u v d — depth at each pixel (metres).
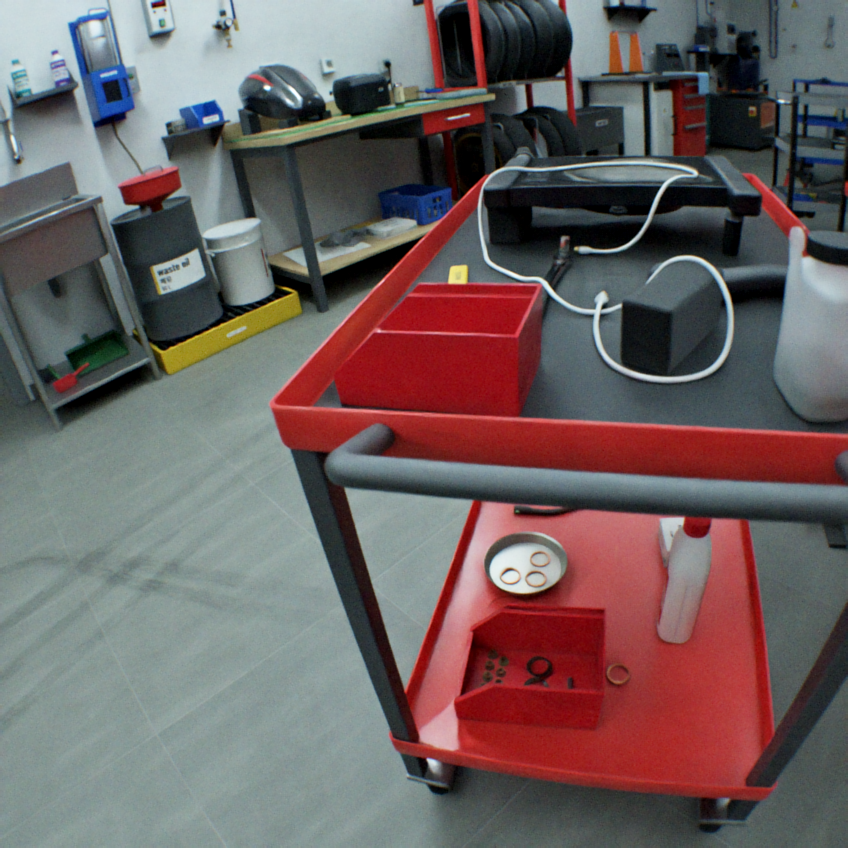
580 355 0.545
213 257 2.725
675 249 0.764
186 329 2.586
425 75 3.535
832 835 0.731
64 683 1.197
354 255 2.974
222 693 1.163
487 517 1.190
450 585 1.039
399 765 0.994
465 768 0.974
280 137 2.408
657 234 0.827
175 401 2.329
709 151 5.494
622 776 0.674
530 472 0.334
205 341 2.615
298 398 0.516
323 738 1.057
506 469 0.340
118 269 2.240
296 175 2.535
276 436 2.000
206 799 0.953
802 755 0.857
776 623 1.108
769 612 1.136
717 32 5.618
